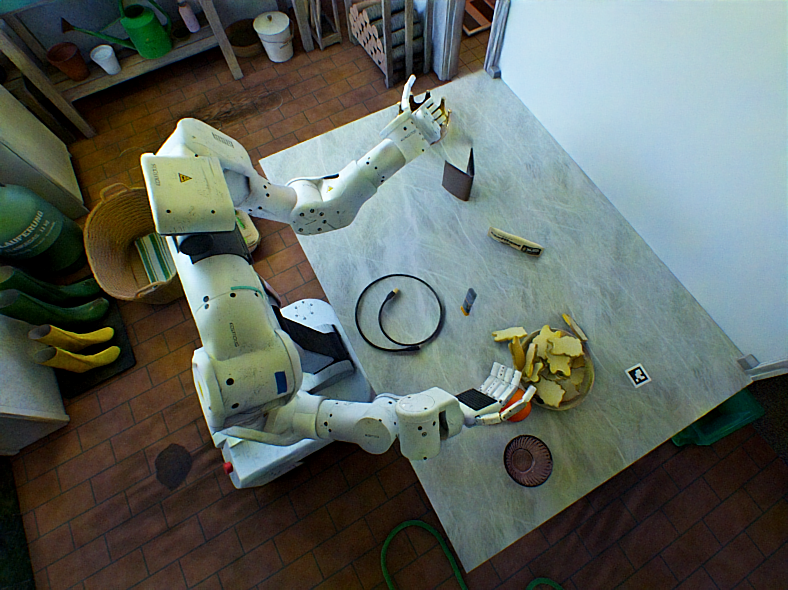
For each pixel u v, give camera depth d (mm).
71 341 1772
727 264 969
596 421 982
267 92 2504
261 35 2435
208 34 2394
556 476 936
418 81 2531
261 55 2633
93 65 2302
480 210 1216
